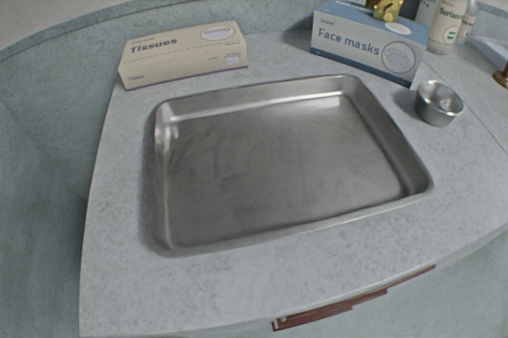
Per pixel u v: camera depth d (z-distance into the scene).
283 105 0.371
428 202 0.268
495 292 0.893
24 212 0.515
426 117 0.340
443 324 0.864
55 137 0.602
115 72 0.516
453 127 0.340
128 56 0.402
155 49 0.409
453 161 0.301
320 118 0.353
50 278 0.551
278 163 0.308
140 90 0.413
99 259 0.242
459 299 0.918
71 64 0.470
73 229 0.729
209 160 0.315
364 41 0.385
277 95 0.370
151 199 0.251
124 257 0.244
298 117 0.355
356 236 0.250
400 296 0.974
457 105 0.334
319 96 0.380
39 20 0.374
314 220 0.263
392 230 0.251
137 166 0.315
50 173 0.661
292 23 0.516
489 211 0.252
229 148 0.325
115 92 0.415
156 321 0.206
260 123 0.350
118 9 0.412
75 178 0.742
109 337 0.200
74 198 0.774
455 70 0.442
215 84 0.410
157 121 0.326
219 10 0.467
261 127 0.345
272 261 0.240
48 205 0.624
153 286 0.226
